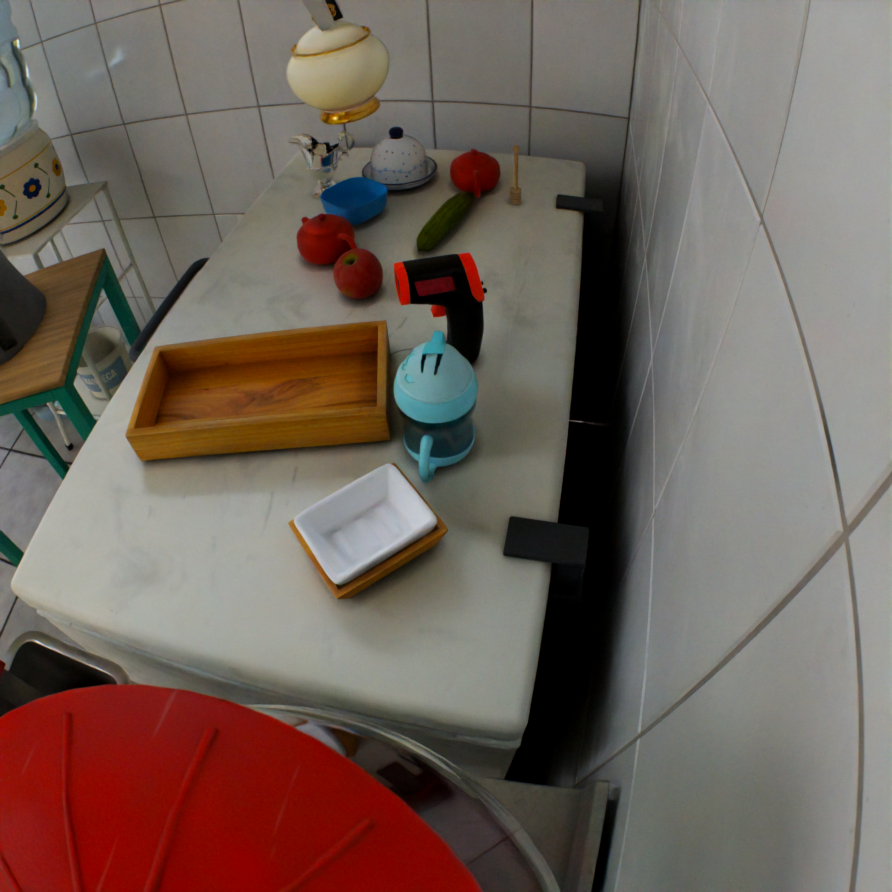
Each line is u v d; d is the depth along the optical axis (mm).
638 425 694
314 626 570
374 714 548
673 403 506
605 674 630
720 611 297
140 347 873
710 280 405
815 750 158
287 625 571
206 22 1030
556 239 933
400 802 133
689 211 489
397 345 796
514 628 560
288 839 122
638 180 886
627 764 425
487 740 557
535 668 544
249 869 116
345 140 1246
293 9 997
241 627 571
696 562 363
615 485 831
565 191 1031
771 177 273
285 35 1048
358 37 542
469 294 672
